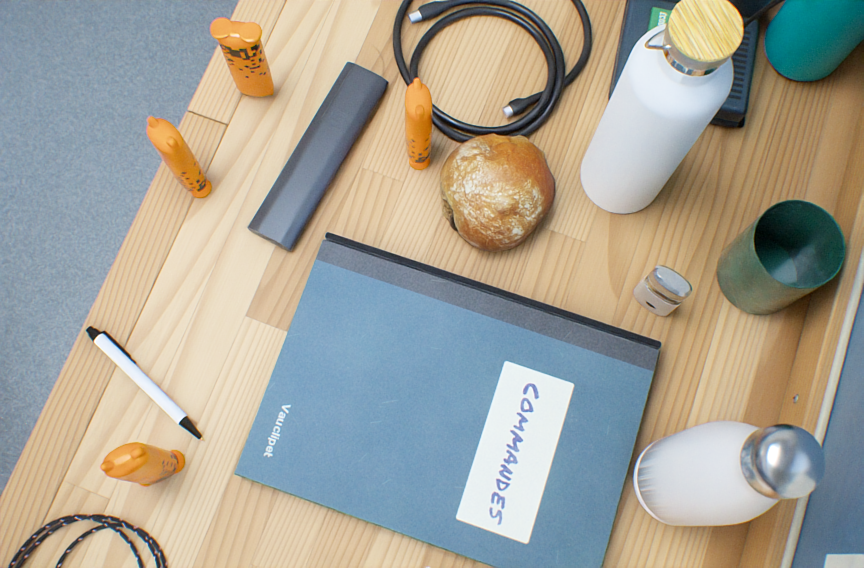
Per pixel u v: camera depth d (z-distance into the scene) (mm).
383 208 831
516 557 730
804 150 846
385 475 747
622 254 820
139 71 1750
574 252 820
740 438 573
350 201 833
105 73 1749
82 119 1724
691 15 591
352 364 771
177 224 827
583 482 745
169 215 830
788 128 852
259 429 757
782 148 847
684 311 806
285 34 878
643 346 775
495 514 739
